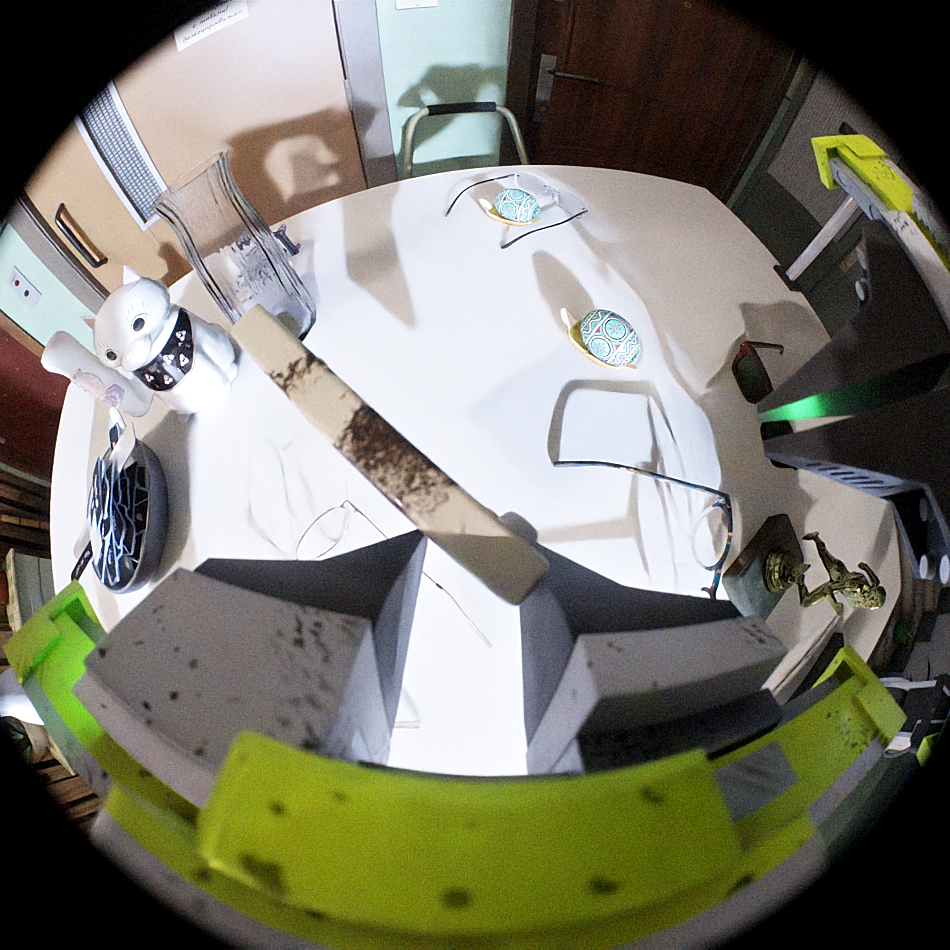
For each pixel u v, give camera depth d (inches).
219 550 9.13
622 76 12.75
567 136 22.01
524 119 18.21
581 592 2.27
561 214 13.58
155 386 7.81
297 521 9.50
